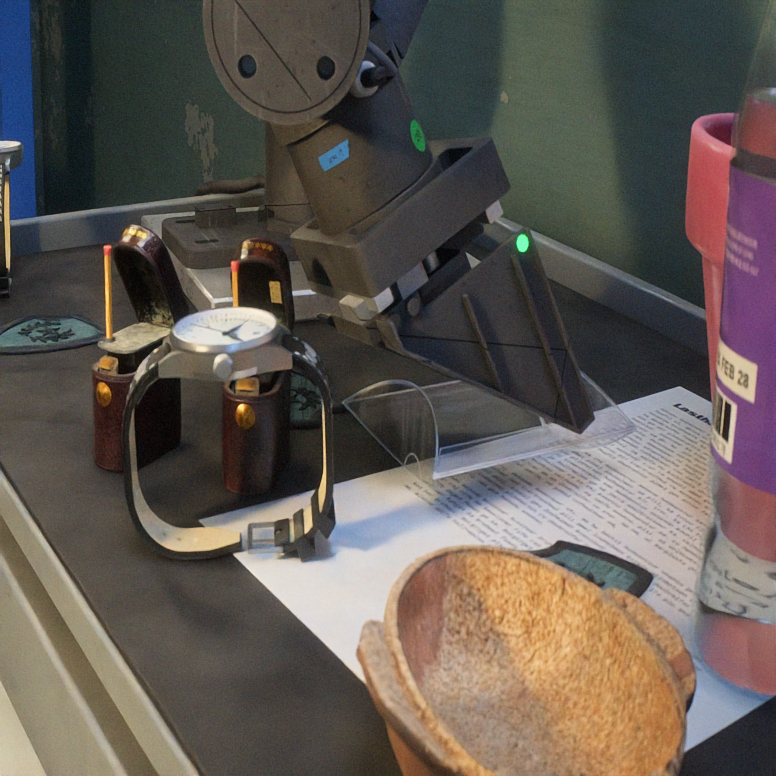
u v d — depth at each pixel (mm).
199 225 811
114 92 1641
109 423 555
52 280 821
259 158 1263
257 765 371
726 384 367
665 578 448
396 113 510
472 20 895
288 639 433
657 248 731
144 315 585
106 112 1678
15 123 1470
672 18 690
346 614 444
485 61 886
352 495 528
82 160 1792
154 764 406
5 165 777
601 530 486
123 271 570
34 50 1931
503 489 525
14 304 779
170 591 466
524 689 383
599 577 450
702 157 445
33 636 532
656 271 735
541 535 486
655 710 332
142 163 1572
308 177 526
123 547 498
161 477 553
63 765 508
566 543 472
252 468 529
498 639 398
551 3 803
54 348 700
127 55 1582
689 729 363
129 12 1560
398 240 489
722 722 363
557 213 827
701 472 526
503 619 399
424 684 386
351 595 456
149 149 1545
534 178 847
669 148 709
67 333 718
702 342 660
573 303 747
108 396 551
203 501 531
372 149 507
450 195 489
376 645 357
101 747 455
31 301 783
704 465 532
